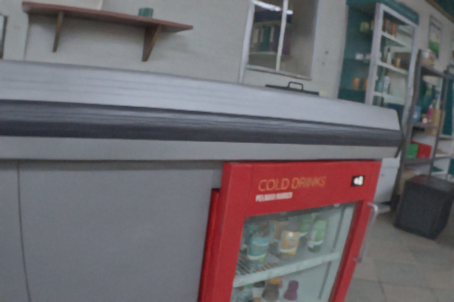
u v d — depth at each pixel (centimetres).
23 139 54.1
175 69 208.6
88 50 178.7
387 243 229.1
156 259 79.5
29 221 62.0
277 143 83.8
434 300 152.0
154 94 67.1
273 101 83.5
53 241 65.4
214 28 215.7
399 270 187.4
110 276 74.0
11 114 51.5
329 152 95.7
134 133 64.2
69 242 67.4
